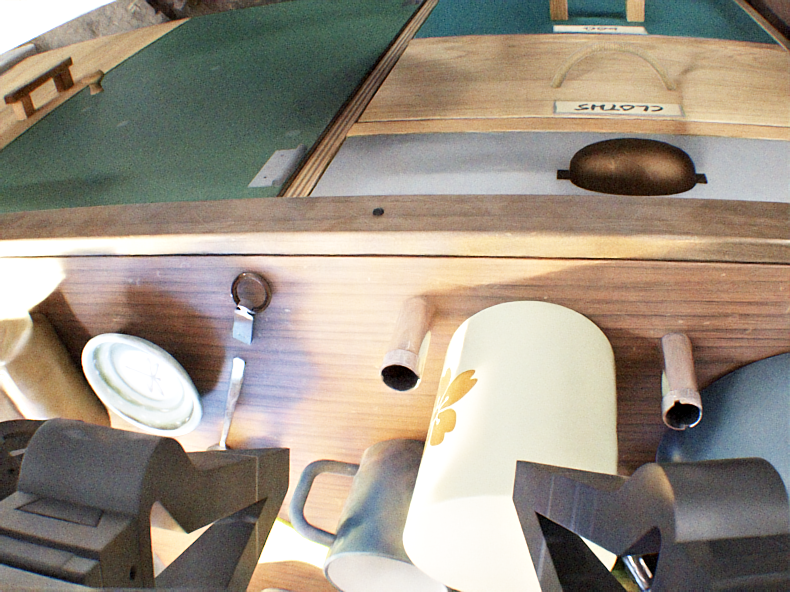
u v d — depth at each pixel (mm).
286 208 367
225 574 111
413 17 857
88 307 420
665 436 368
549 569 120
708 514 77
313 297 369
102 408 472
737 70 578
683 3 807
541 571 125
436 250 332
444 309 354
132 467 78
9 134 745
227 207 379
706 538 76
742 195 392
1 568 57
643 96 537
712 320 321
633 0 717
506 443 267
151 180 524
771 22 858
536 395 286
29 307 438
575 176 423
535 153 469
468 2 882
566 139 482
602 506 100
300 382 417
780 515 76
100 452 79
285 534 548
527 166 454
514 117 528
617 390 365
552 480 125
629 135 477
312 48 772
